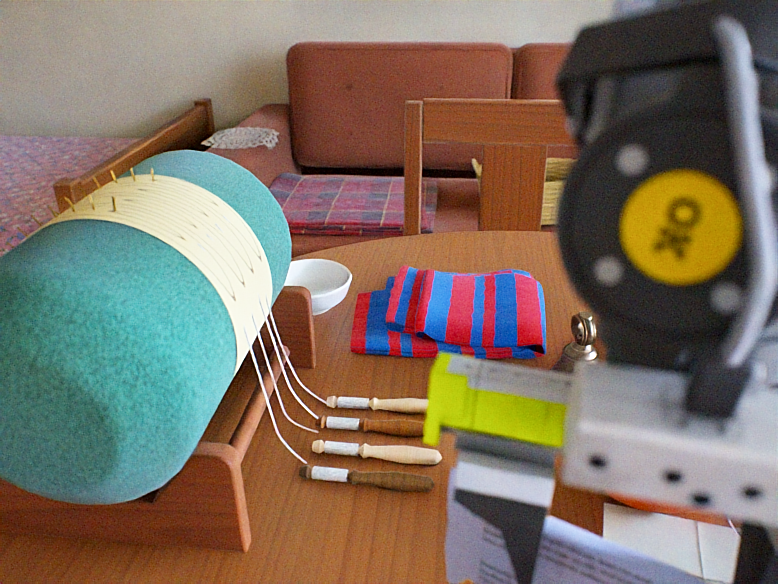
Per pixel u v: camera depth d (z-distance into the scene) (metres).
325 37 2.281
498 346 0.658
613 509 0.484
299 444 0.550
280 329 0.627
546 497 0.256
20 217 1.736
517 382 0.259
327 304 0.717
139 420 0.374
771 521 0.167
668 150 0.157
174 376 0.377
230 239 0.484
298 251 1.713
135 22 2.327
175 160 0.541
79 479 0.391
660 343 0.168
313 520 0.478
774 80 0.176
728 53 0.146
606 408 0.167
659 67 0.164
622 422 0.164
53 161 2.181
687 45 0.159
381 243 0.912
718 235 0.155
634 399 0.170
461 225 1.767
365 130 2.115
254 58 2.340
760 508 0.165
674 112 0.155
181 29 2.321
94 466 0.385
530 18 2.183
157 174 0.509
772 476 0.158
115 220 0.426
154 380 0.371
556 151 2.073
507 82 2.010
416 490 0.498
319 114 2.097
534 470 0.260
